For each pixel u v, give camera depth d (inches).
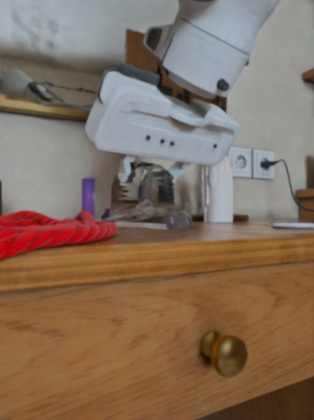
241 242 9.36
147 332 8.73
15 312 7.20
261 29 34.70
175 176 16.57
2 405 7.07
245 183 33.53
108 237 9.81
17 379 7.21
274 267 10.99
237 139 33.05
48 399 7.52
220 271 9.92
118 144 12.87
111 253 7.50
